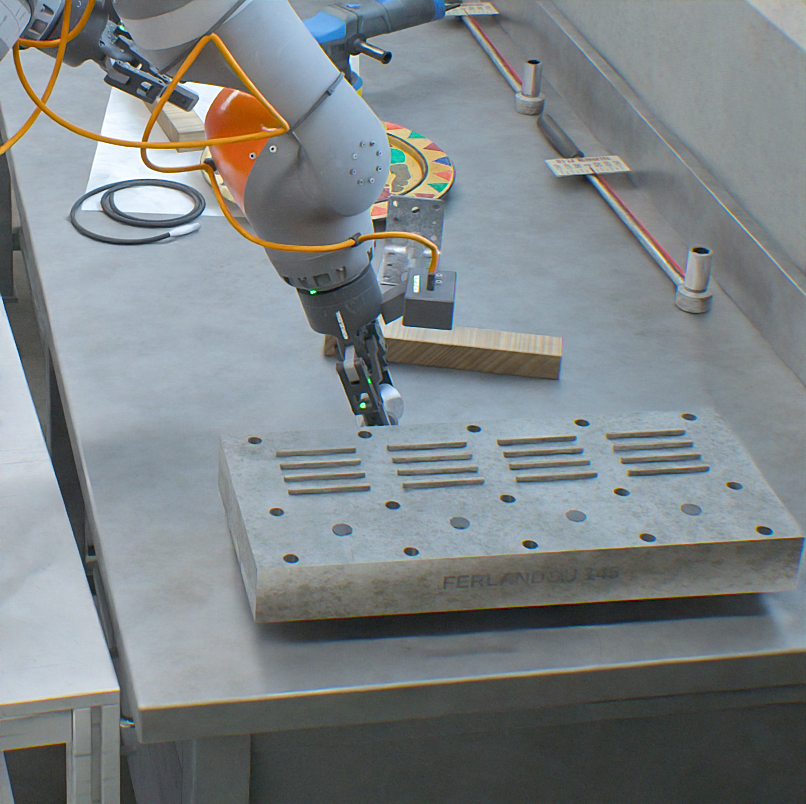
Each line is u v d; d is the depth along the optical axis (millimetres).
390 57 2690
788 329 2135
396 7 2776
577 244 2389
